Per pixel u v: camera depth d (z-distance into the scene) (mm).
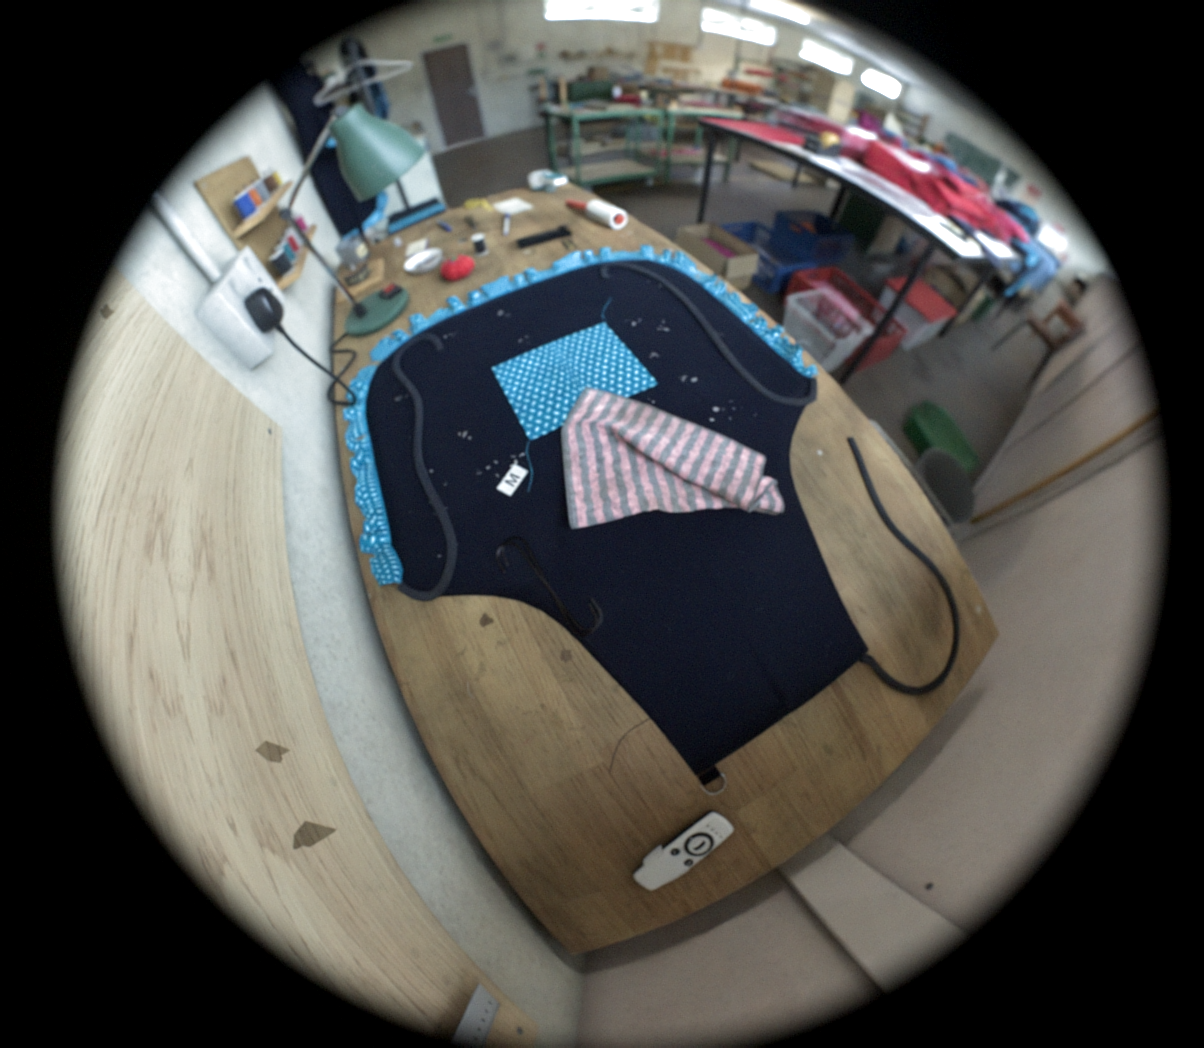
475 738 328
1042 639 285
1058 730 155
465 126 3597
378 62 465
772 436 456
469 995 98
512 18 1941
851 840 273
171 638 107
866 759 301
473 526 414
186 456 162
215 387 211
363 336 563
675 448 430
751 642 363
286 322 411
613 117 4108
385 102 827
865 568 389
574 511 407
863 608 371
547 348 522
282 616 228
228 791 92
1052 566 376
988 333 1863
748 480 401
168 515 133
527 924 238
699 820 283
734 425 463
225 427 220
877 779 289
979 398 1540
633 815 297
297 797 138
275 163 363
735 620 372
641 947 244
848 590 380
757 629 367
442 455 454
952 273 1685
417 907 148
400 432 471
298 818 126
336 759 198
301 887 88
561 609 379
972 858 127
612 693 348
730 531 410
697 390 486
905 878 165
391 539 403
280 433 321
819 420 470
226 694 132
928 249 744
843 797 286
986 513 806
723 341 525
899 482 432
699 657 359
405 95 2564
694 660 358
